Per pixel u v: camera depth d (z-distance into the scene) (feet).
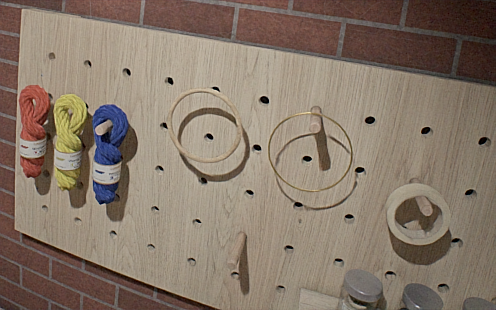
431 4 2.251
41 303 3.476
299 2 2.506
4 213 3.512
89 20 2.880
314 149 2.428
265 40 2.597
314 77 2.395
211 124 2.638
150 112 2.779
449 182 2.179
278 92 2.475
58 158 2.742
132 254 2.937
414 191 2.049
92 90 2.922
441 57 2.255
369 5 2.369
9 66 3.326
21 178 3.238
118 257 2.983
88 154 2.985
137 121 2.819
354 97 2.326
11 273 3.566
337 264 2.459
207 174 2.677
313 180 2.445
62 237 3.151
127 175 2.886
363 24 2.389
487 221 2.120
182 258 2.798
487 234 2.124
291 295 2.550
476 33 2.180
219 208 2.669
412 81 2.211
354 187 2.364
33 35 3.062
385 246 2.325
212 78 2.610
